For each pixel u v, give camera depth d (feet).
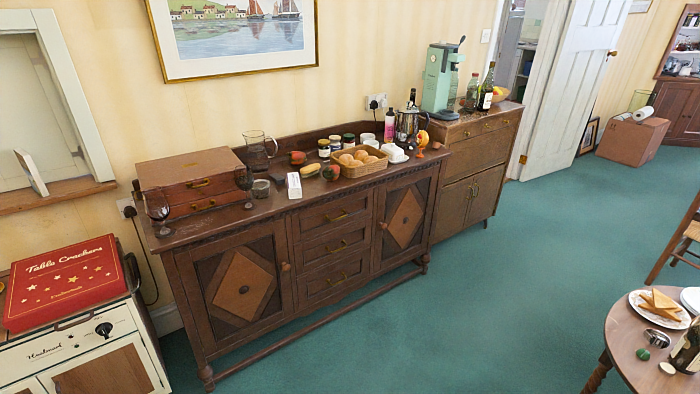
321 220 5.419
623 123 12.742
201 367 5.256
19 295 3.884
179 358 6.112
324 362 6.072
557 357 6.196
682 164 13.177
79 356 4.179
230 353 6.205
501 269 8.134
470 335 6.574
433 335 6.566
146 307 5.717
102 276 4.149
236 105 5.512
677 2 12.463
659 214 10.204
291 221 5.056
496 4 7.846
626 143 12.835
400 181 6.064
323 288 6.159
